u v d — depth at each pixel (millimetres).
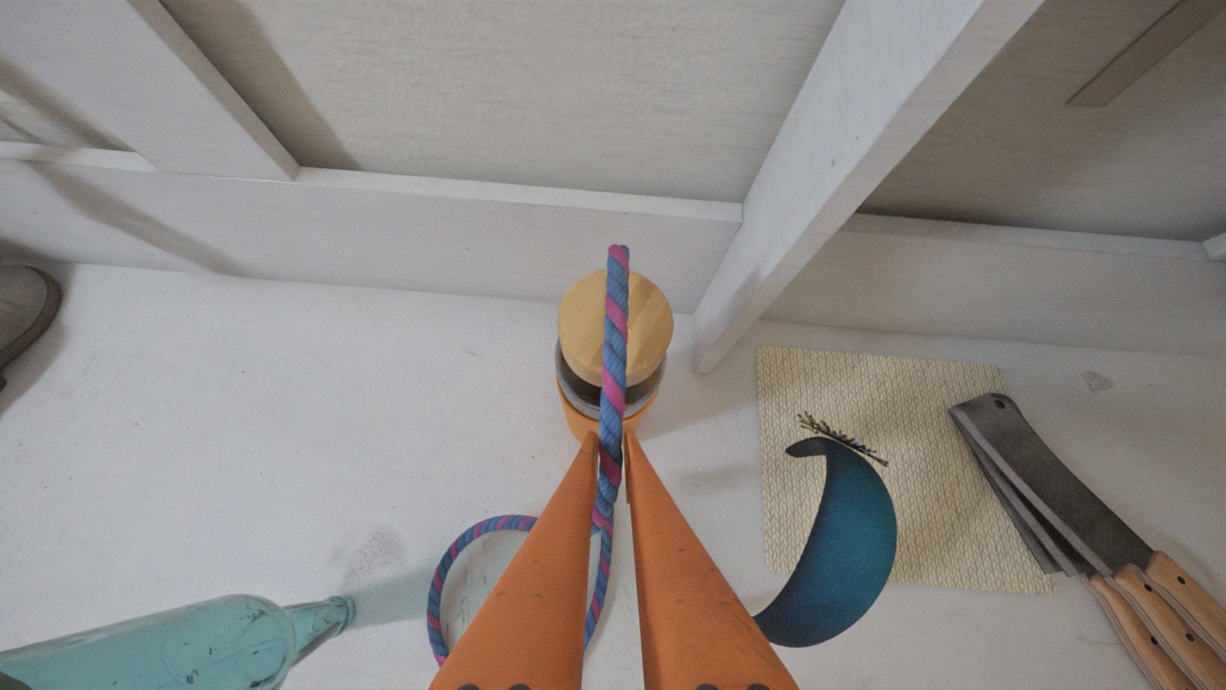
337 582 368
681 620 83
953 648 366
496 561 378
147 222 375
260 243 394
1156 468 424
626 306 187
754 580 379
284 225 363
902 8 149
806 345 458
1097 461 425
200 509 384
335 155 321
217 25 235
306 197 325
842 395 436
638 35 222
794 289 398
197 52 233
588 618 356
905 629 370
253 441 406
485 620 83
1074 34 206
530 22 221
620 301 186
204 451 402
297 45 242
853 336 463
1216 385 457
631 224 325
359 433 412
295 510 387
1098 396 449
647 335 201
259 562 372
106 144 329
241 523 382
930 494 406
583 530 117
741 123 268
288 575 369
